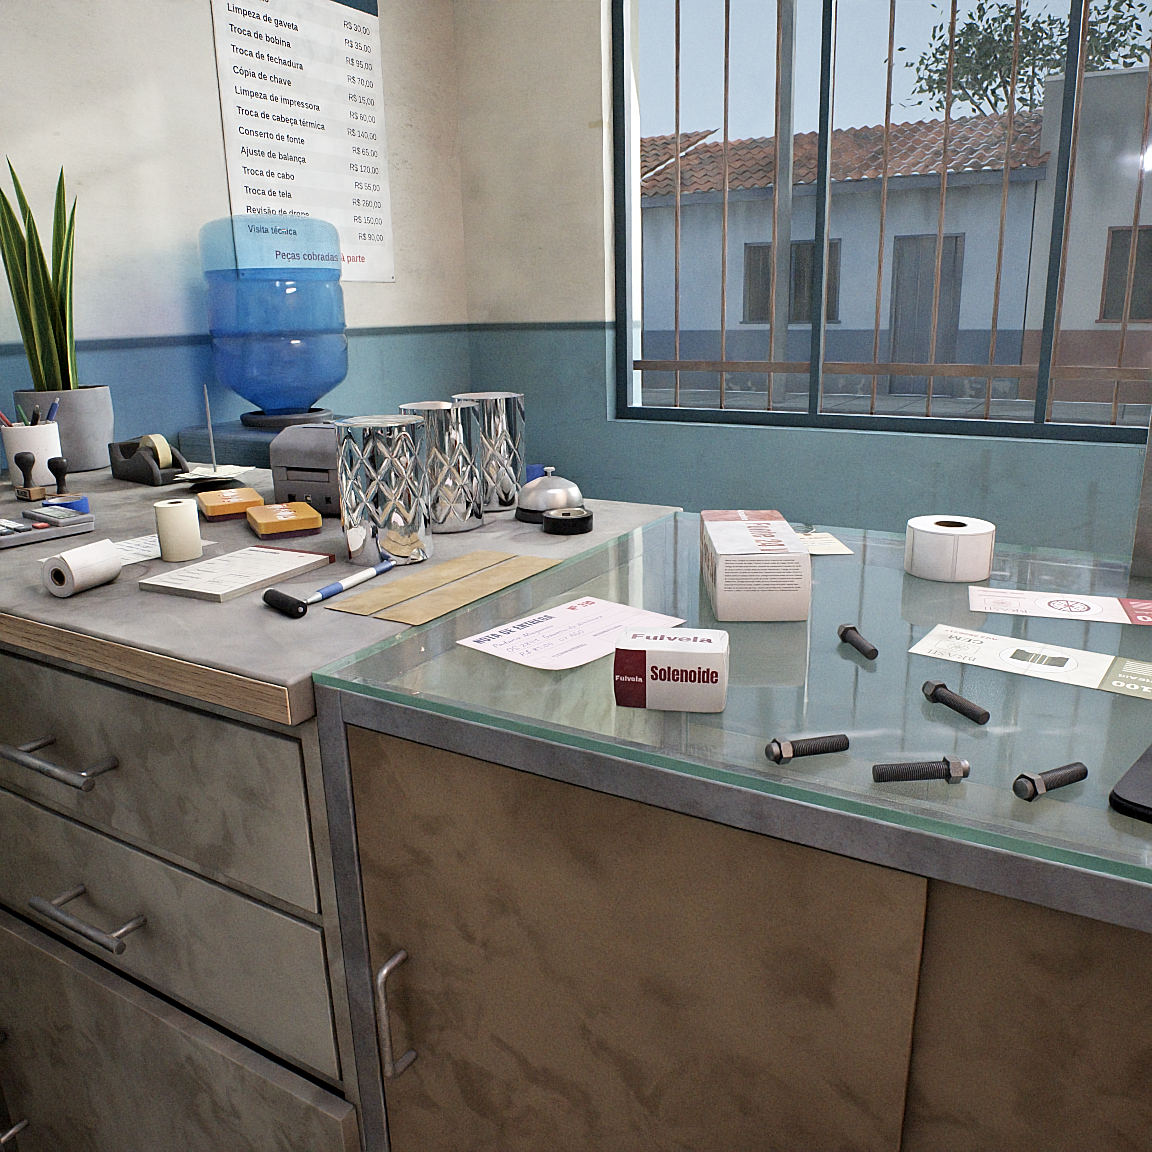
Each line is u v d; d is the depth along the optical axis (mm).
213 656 681
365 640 708
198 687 680
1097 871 413
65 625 760
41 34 1562
